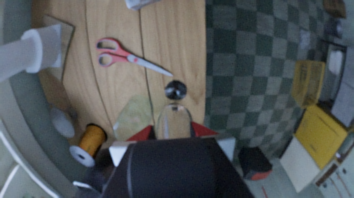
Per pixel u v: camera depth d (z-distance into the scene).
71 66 0.276
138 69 0.298
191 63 0.296
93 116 0.361
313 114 1.202
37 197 0.199
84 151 0.279
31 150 0.218
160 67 0.299
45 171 0.257
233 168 0.053
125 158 0.065
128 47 0.270
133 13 0.232
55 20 0.192
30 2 0.124
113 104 0.342
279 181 1.606
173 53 0.284
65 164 0.395
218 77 1.219
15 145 0.142
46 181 0.232
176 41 0.270
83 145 0.292
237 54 1.106
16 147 0.144
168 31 0.258
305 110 1.389
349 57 0.482
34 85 0.267
